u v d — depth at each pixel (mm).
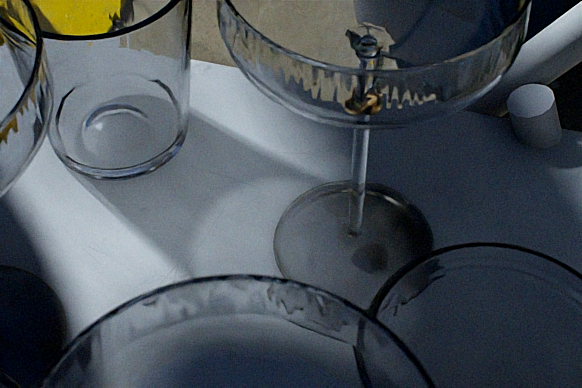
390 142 537
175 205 515
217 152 534
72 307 482
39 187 522
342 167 528
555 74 526
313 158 531
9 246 502
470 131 541
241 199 517
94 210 514
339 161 530
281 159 531
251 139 539
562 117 1152
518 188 519
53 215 512
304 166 528
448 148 534
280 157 532
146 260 497
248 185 522
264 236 504
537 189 519
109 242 503
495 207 513
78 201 517
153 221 510
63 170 528
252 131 542
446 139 538
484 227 506
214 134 541
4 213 513
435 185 521
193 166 529
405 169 527
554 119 526
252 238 503
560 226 506
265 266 494
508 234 504
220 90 559
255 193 519
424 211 512
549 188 519
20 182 524
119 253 499
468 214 510
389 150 534
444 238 502
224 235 505
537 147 533
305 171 527
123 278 491
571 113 1155
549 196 516
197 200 517
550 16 1096
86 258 498
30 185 523
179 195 519
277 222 509
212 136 540
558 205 513
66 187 522
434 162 529
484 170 526
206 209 514
